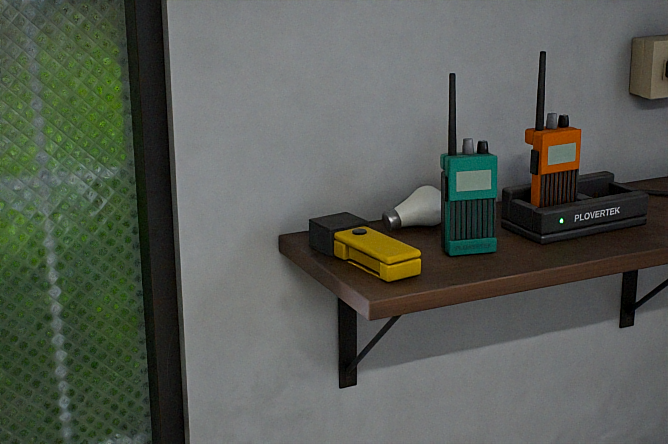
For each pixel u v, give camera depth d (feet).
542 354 5.137
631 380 5.419
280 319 4.506
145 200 4.215
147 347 4.498
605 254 4.139
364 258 3.985
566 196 4.329
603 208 4.334
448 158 4.058
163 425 4.485
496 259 4.098
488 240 4.140
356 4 4.276
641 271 5.257
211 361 4.425
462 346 4.930
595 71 4.835
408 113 4.500
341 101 4.360
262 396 4.567
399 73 4.434
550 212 4.216
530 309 5.036
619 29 4.829
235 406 4.526
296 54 4.227
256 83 4.191
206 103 4.129
